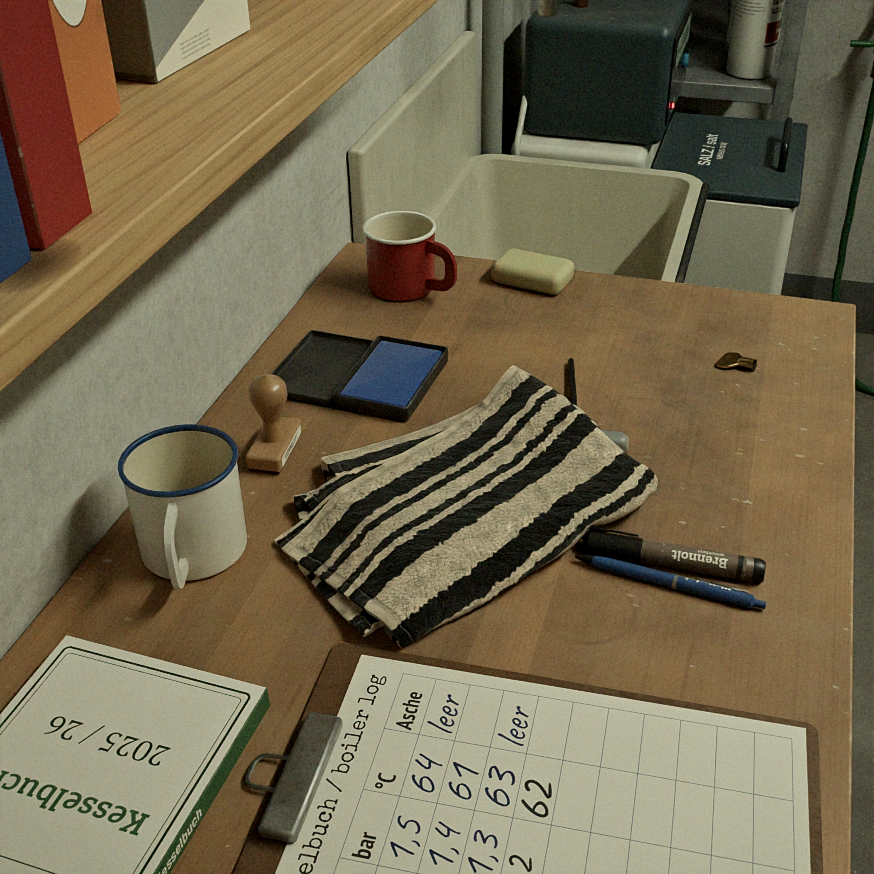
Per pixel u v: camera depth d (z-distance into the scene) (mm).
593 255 1723
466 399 1021
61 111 418
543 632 783
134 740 689
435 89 1470
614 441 936
